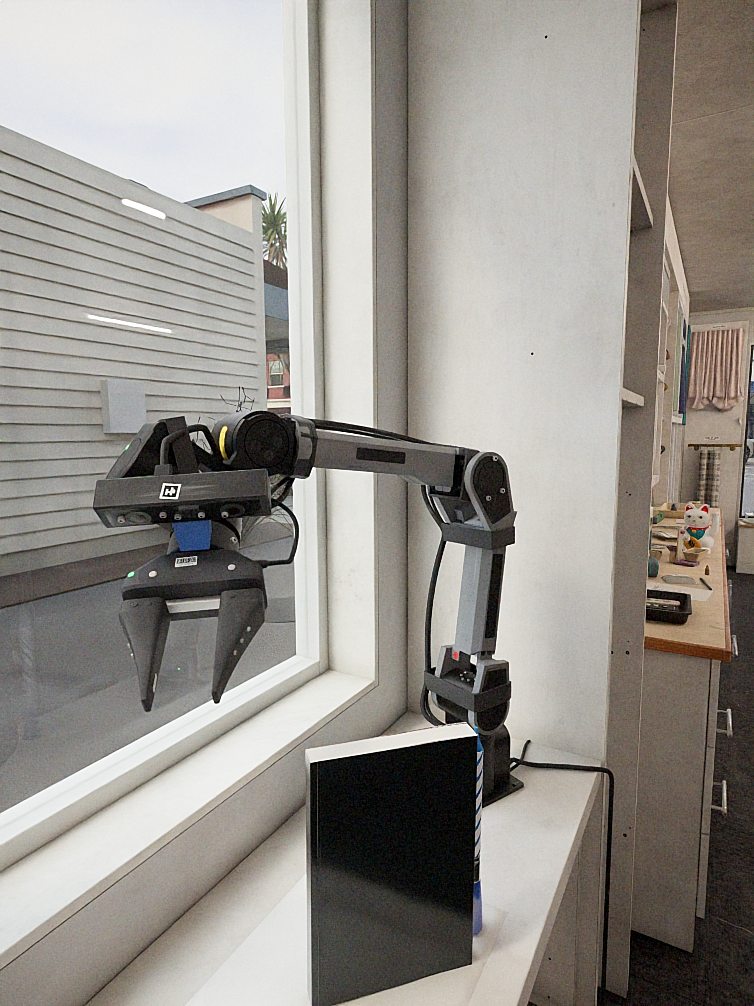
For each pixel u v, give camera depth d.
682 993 1.376
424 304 0.889
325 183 0.833
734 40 1.709
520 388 0.831
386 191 0.832
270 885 0.604
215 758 0.672
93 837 0.542
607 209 0.752
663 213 1.158
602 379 0.777
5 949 0.427
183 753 0.672
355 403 0.847
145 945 0.534
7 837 0.510
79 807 0.563
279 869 0.626
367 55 0.781
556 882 0.607
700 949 1.491
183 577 0.443
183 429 0.489
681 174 2.594
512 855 0.645
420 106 0.859
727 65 1.825
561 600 0.834
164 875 0.549
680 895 1.479
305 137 0.814
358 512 0.864
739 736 2.521
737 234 3.392
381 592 0.884
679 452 5.053
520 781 0.772
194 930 0.551
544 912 0.569
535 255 0.802
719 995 1.371
